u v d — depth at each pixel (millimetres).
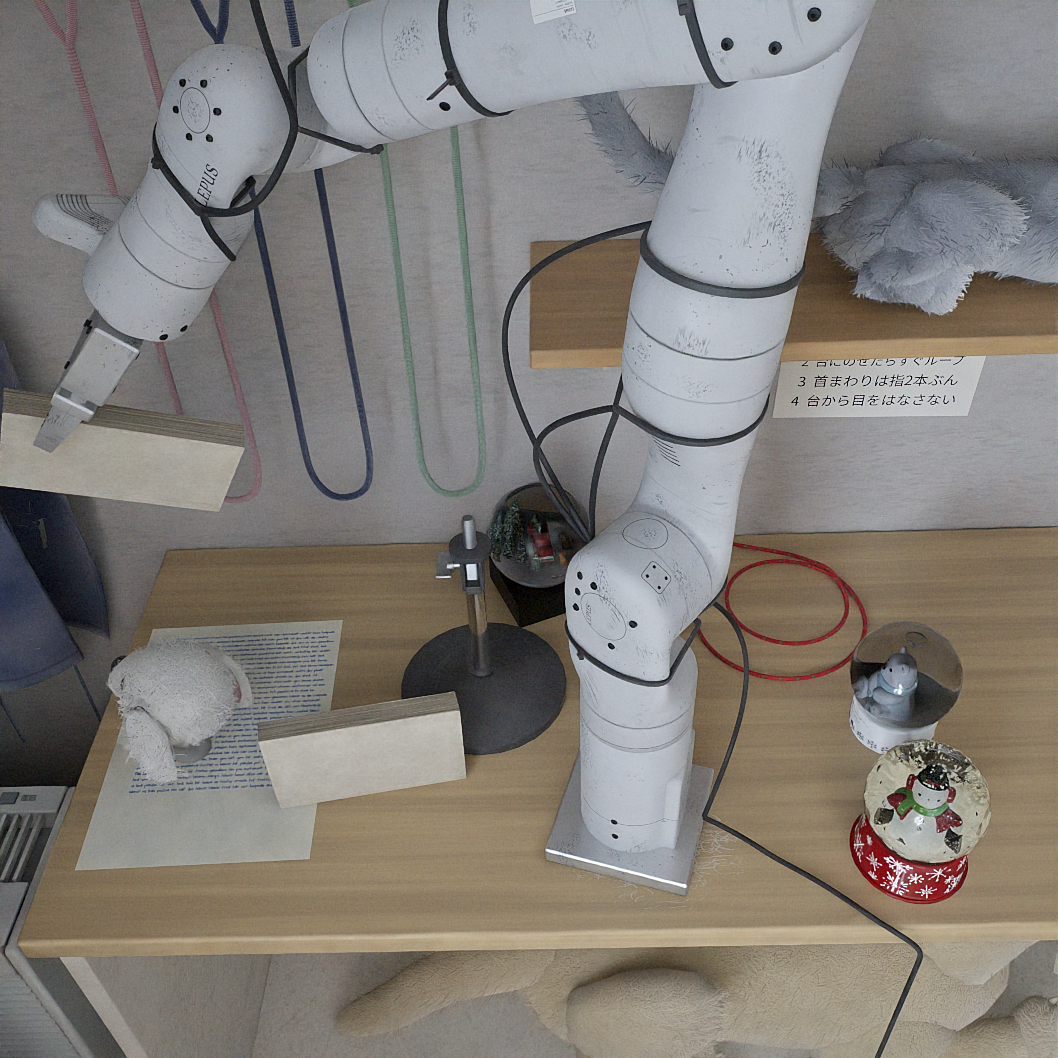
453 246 1014
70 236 696
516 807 979
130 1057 1093
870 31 886
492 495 1217
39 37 889
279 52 608
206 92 573
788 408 1134
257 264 1026
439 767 984
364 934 891
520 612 1133
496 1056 1438
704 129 550
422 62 525
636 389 620
